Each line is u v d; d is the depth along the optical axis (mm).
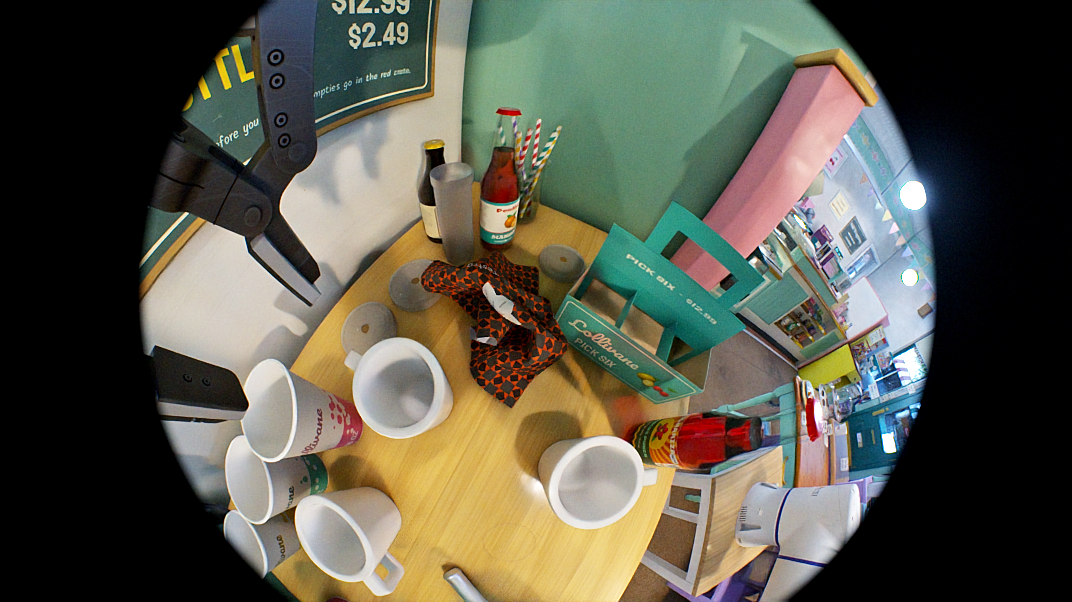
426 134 310
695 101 201
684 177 311
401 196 343
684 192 331
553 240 417
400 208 357
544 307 292
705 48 121
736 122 186
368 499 107
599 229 486
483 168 477
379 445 174
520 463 202
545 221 447
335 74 93
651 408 263
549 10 157
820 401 367
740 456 426
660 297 237
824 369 1038
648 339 327
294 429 70
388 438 183
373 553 53
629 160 339
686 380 197
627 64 204
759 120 156
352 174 219
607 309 346
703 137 239
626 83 232
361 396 134
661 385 231
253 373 72
